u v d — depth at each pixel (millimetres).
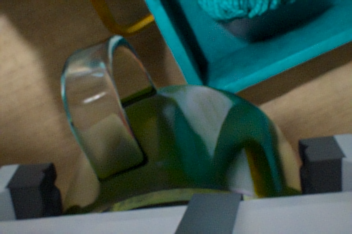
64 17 382
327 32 354
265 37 390
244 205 115
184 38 382
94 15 383
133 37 391
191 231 100
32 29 384
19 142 420
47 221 118
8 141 419
